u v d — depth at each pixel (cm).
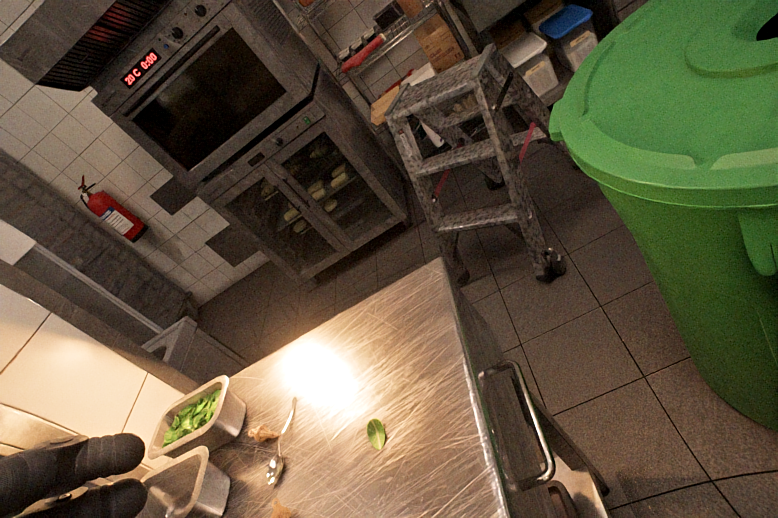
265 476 62.7
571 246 179.1
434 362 57.7
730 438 108.9
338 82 231.5
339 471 55.4
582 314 156.0
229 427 70.8
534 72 220.3
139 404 81.9
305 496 56.0
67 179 307.1
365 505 50.0
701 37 73.1
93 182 309.5
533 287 177.0
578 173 204.8
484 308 185.3
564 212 193.9
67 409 71.0
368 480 52.0
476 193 243.8
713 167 56.7
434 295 66.2
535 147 238.7
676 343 130.3
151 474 68.3
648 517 108.0
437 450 49.2
